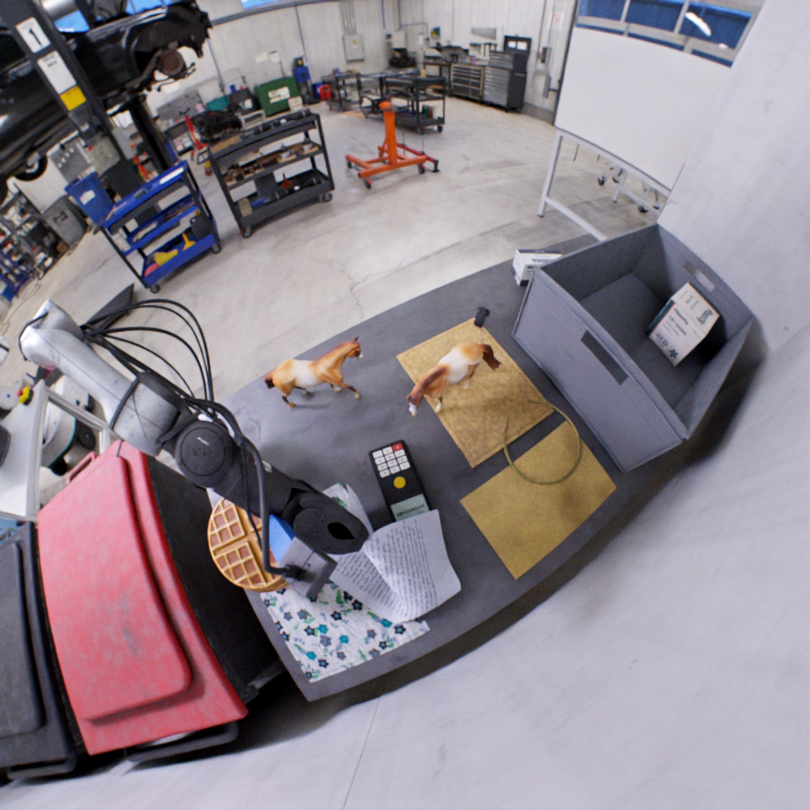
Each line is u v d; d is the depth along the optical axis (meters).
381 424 0.633
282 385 0.560
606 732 0.128
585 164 2.960
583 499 0.542
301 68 4.517
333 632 0.463
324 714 0.428
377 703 0.413
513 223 2.180
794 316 0.391
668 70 0.632
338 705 0.460
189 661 0.341
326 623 0.470
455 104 4.431
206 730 0.439
